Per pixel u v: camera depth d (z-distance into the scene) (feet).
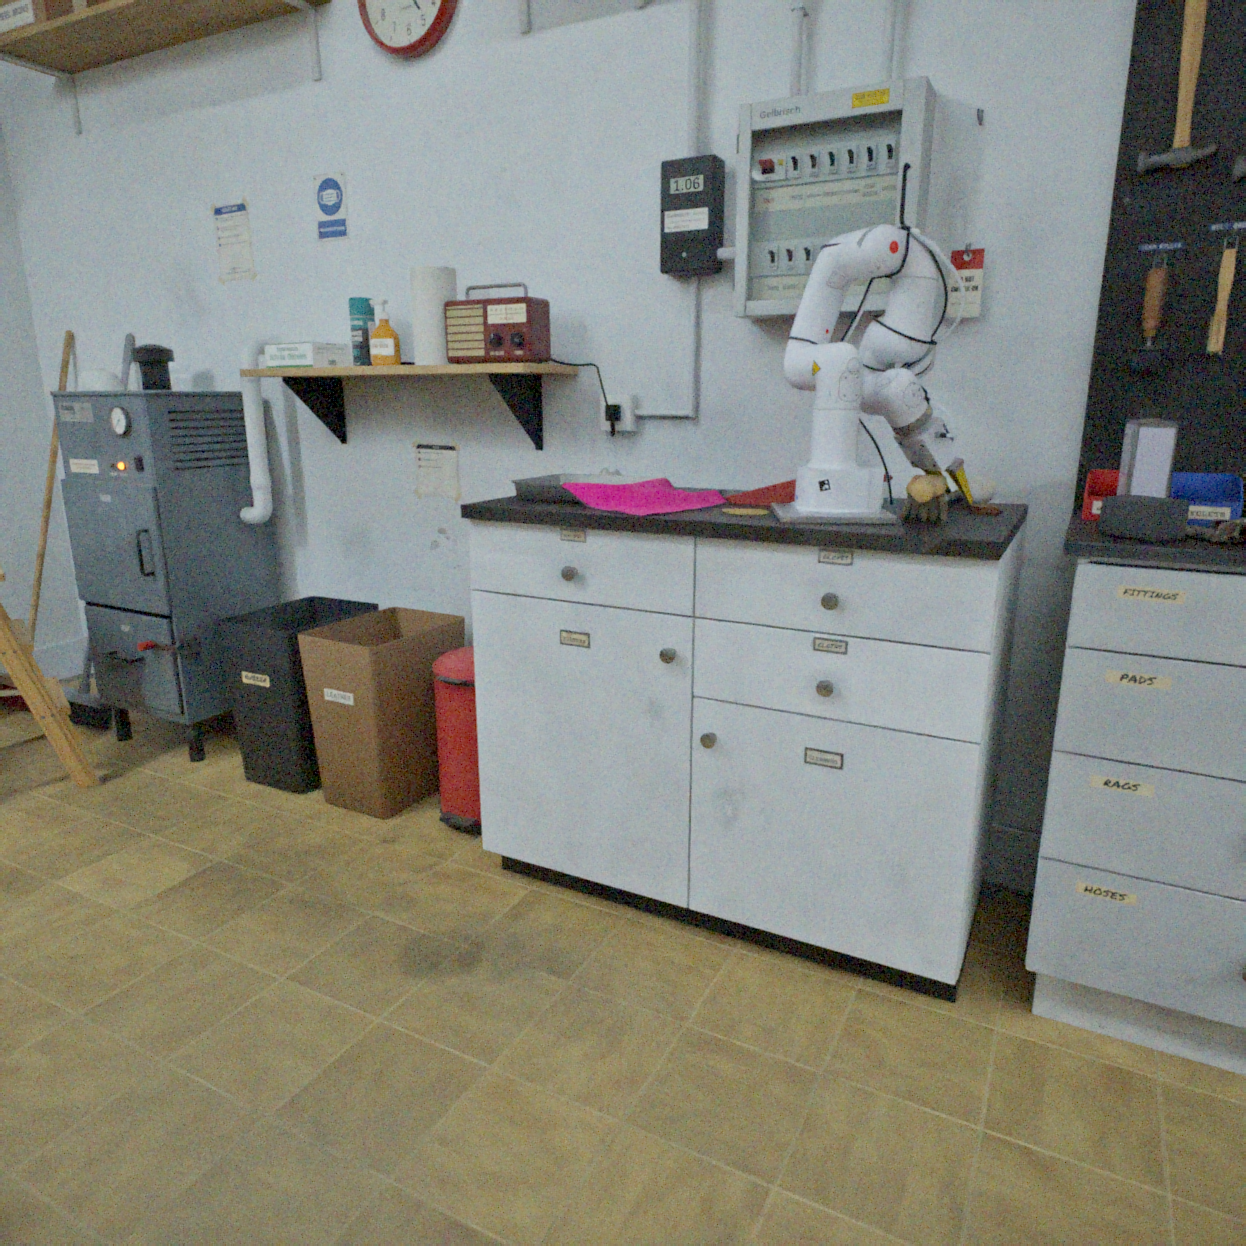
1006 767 6.172
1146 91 4.907
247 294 8.569
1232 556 3.956
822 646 4.833
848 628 4.748
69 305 9.878
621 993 5.254
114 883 6.444
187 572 8.177
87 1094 4.495
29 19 8.086
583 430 7.160
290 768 7.820
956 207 5.556
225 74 8.094
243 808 7.616
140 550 7.863
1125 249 5.112
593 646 5.548
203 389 9.156
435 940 5.767
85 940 5.769
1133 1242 3.706
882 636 4.671
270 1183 3.986
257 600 8.913
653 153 6.388
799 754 5.046
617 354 6.871
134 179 8.952
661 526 5.065
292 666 7.510
